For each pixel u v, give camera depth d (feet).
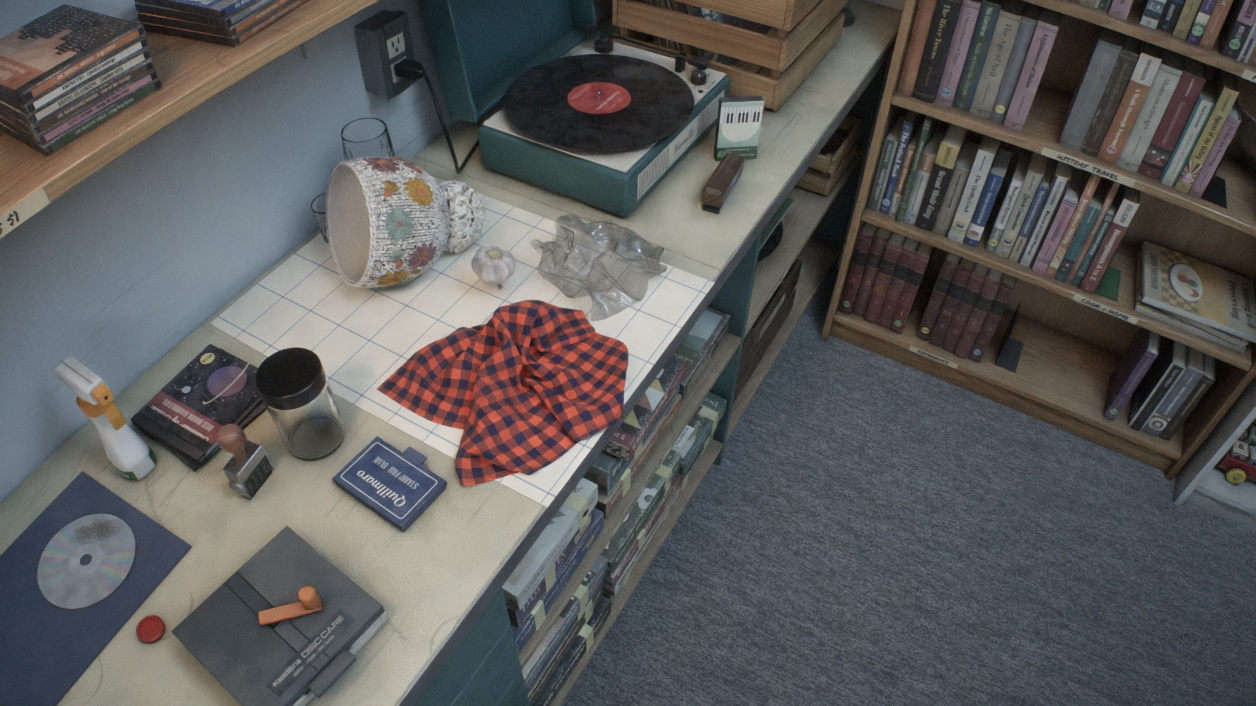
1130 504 5.992
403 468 2.912
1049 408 6.431
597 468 3.992
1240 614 5.308
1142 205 5.783
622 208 3.914
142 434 3.021
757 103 4.114
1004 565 5.639
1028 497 6.039
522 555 2.841
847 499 6.015
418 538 2.772
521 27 4.345
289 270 3.682
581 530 3.847
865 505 5.981
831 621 5.349
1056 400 6.326
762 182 4.228
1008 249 5.775
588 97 4.147
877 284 6.571
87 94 2.027
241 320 3.456
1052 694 4.969
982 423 6.530
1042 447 6.369
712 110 4.409
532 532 2.843
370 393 3.200
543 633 3.811
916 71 5.243
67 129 2.017
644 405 4.090
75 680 2.325
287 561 2.562
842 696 4.993
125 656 2.408
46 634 2.419
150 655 2.419
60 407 2.947
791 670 5.113
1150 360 5.658
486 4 4.044
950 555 5.697
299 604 2.433
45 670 2.333
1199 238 5.682
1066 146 5.047
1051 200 5.339
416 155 4.329
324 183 3.868
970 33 4.901
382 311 3.513
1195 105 4.430
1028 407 6.540
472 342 3.316
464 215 3.577
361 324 3.456
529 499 2.895
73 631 2.437
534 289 3.628
